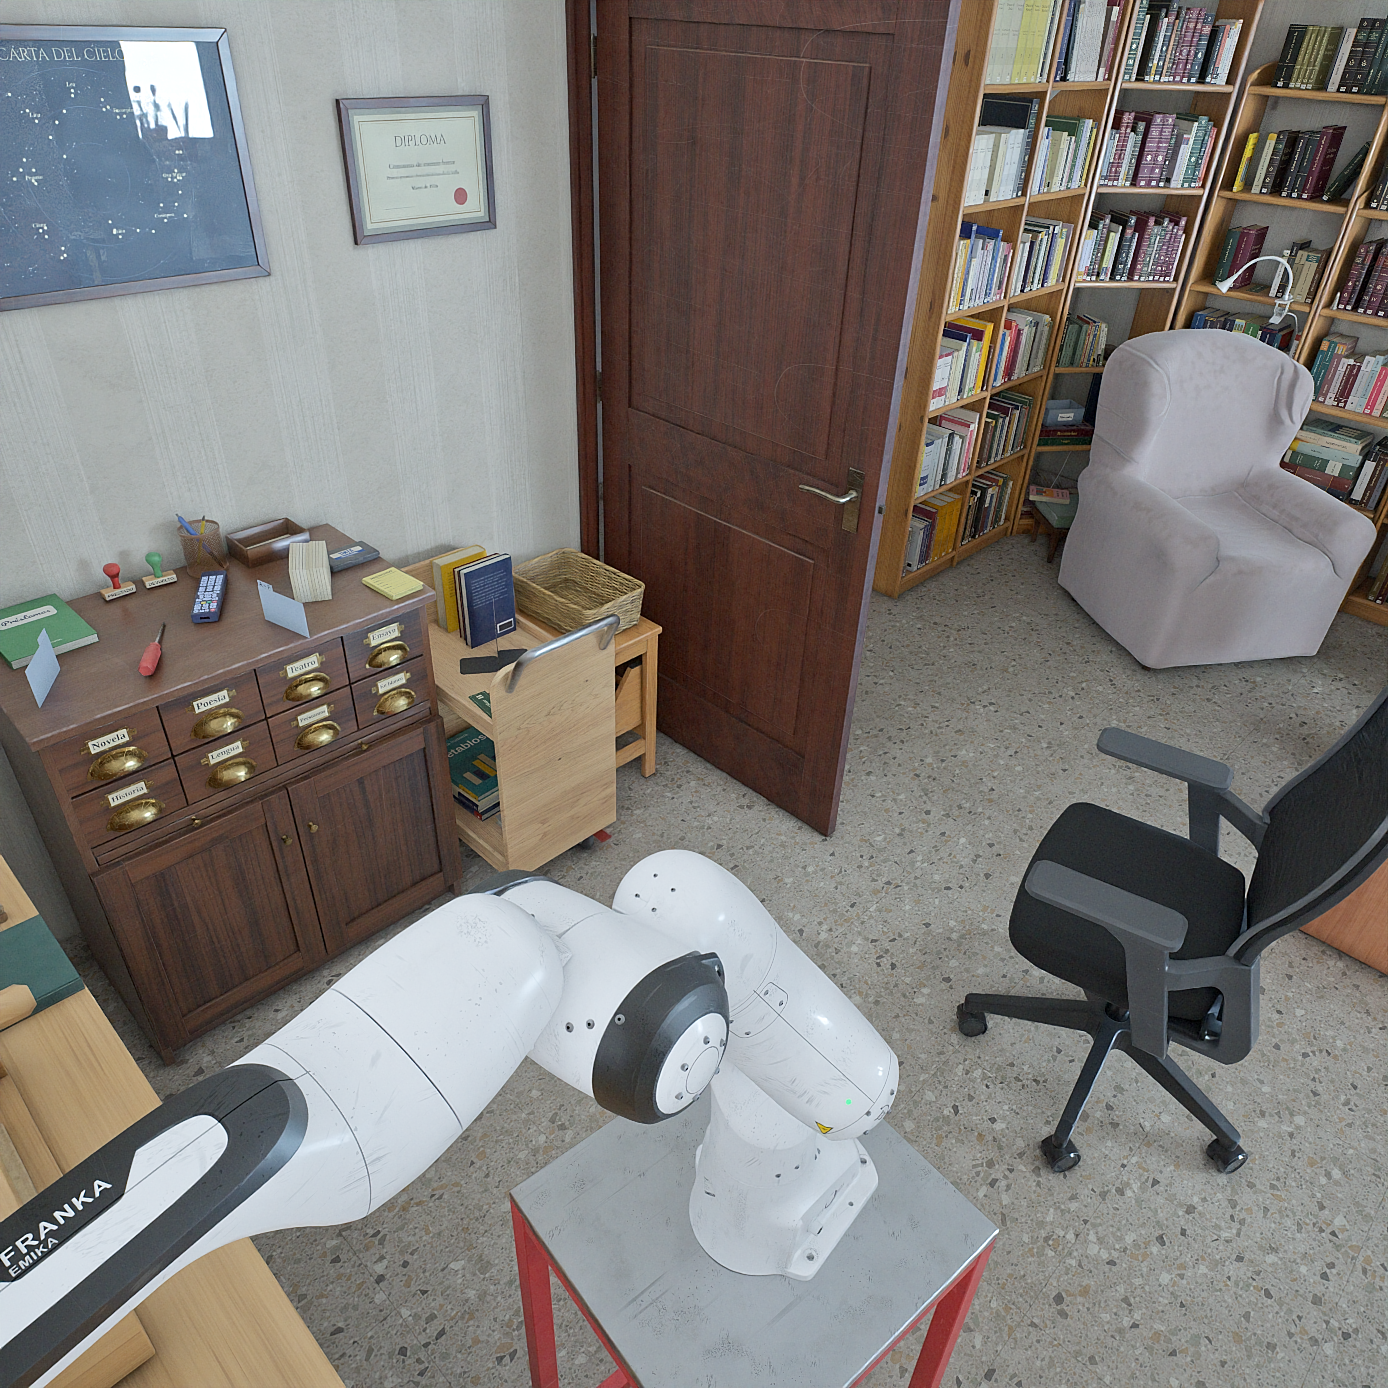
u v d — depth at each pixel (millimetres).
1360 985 2514
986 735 3325
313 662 2026
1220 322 4075
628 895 736
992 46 3046
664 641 3068
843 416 2291
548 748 2411
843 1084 859
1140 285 4045
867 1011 2390
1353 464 3924
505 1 2187
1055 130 3648
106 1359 896
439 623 2667
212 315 2029
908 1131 2138
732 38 2122
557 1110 2146
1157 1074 2135
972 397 3836
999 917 2656
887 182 1990
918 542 4029
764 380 2405
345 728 2154
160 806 1909
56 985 1266
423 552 2639
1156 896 2006
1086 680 3626
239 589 2107
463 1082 543
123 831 1886
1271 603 3521
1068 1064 2291
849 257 2124
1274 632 3598
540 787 2451
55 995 1262
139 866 1918
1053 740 3316
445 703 2404
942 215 3313
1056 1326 1831
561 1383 1725
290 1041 522
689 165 2319
